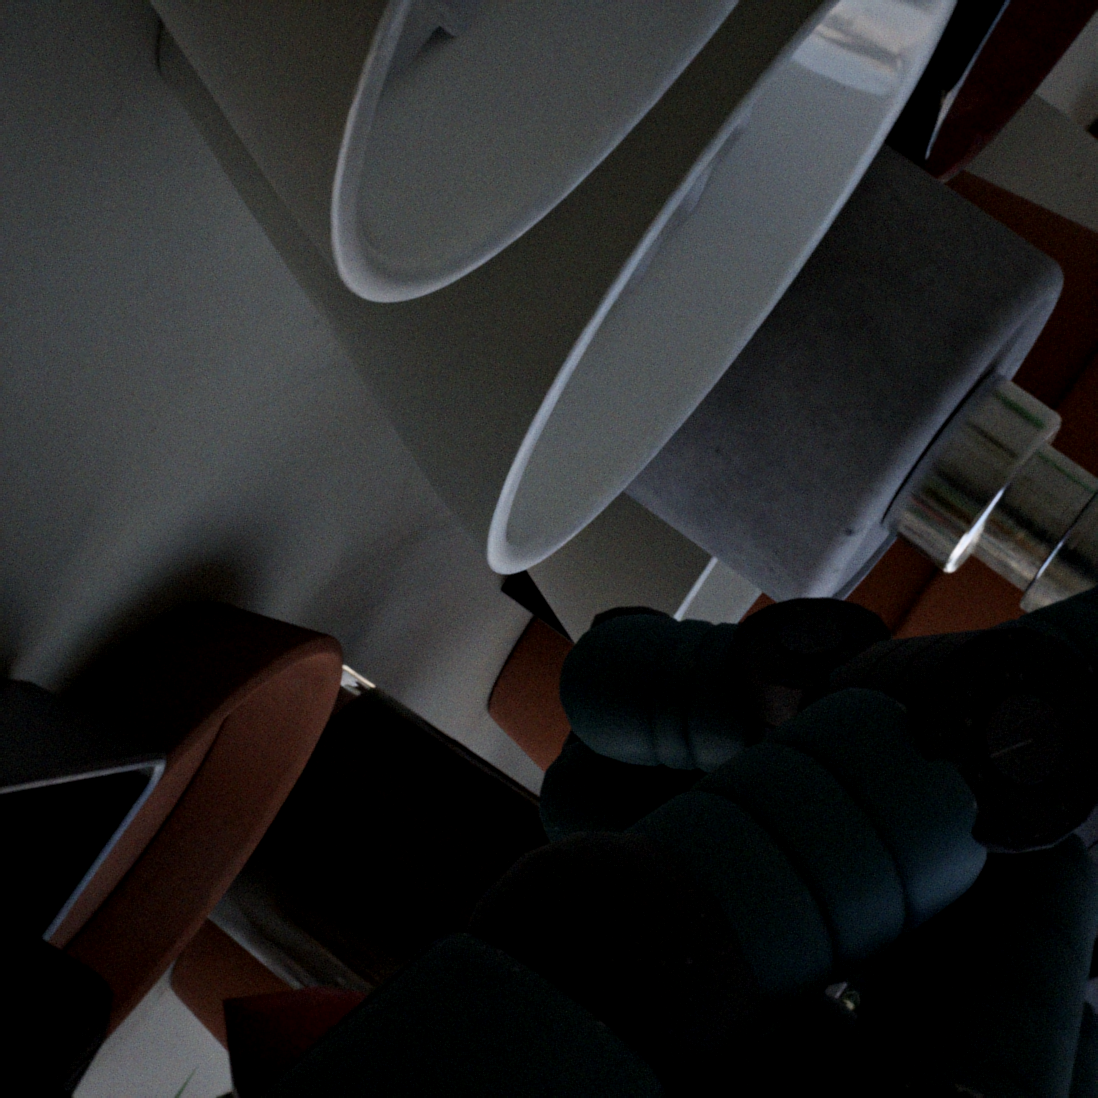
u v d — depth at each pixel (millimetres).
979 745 231
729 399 494
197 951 797
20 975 479
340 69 241
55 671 553
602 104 318
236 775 657
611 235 363
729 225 460
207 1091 978
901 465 488
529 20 317
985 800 231
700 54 364
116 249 448
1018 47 642
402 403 396
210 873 665
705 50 364
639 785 293
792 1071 289
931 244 497
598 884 220
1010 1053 230
